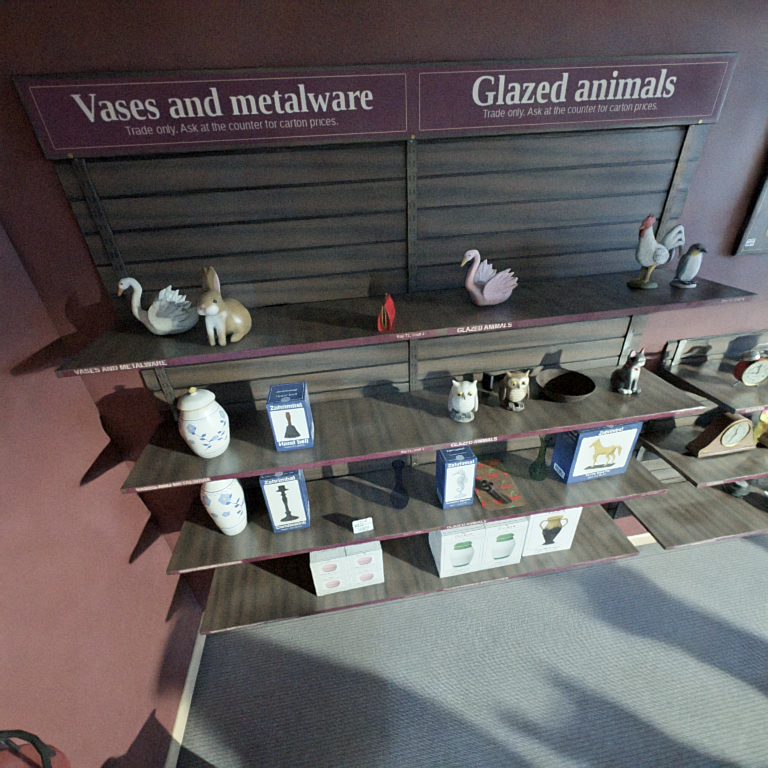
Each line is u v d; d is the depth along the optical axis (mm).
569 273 1200
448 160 991
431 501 1339
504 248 1129
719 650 1590
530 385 1313
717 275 1297
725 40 960
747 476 1364
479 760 1338
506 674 1556
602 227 1142
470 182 1025
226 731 1444
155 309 881
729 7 928
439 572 1460
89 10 768
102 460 1189
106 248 968
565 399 1173
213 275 826
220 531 1275
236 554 1195
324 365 1229
